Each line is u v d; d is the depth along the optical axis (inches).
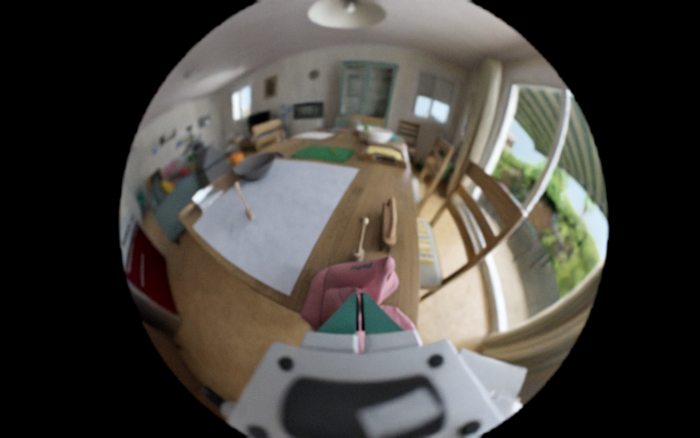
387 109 76.81
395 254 11.16
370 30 27.84
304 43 37.60
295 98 86.57
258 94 79.49
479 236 52.65
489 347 19.10
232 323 20.54
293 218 12.53
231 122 100.70
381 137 30.67
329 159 23.38
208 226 9.72
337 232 12.09
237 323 21.25
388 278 5.98
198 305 17.92
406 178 21.53
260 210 12.69
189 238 32.32
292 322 26.81
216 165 38.08
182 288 17.32
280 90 79.50
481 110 38.44
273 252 9.67
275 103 89.29
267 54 36.62
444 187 90.10
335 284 7.90
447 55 35.93
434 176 35.05
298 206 13.80
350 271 7.57
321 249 10.66
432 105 75.50
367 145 29.67
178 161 52.27
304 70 66.34
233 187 15.28
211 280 26.21
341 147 29.82
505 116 29.94
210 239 8.78
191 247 30.15
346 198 15.68
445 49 29.83
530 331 8.50
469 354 5.07
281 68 61.70
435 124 85.21
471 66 34.75
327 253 10.49
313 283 8.00
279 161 22.06
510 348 10.99
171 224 21.52
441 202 74.28
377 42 42.61
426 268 22.97
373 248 11.35
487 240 14.90
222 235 9.52
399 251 11.41
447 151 28.88
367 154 23.75
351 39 39.82
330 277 8.18
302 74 69.22
